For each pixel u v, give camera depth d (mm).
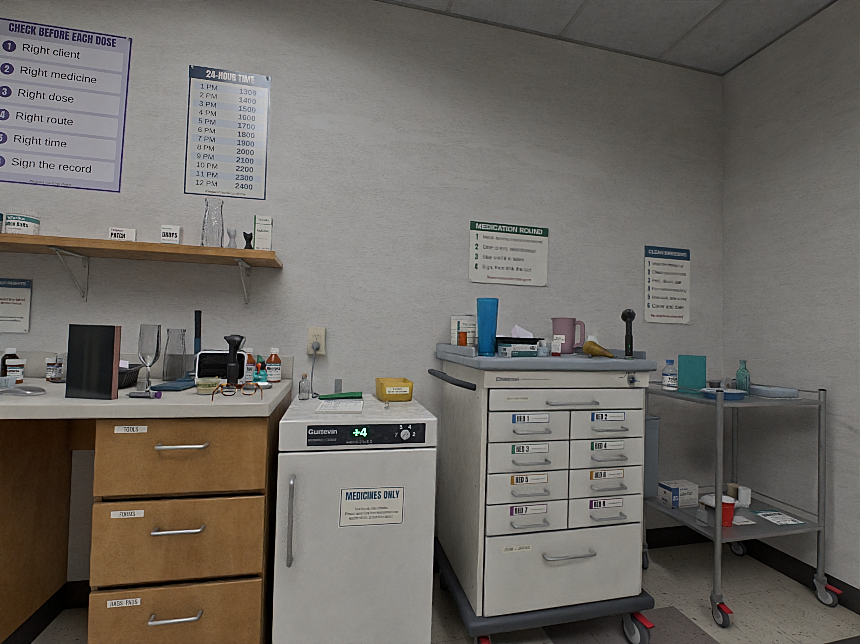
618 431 1409
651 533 2157
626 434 1453
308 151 1810
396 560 1250
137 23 1665
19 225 1414
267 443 1182
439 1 1895
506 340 1680
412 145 1919
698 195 2292
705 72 2326
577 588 1392
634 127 2206
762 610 1656
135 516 1093
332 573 1206
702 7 1872
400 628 1247
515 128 2043
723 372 2291
